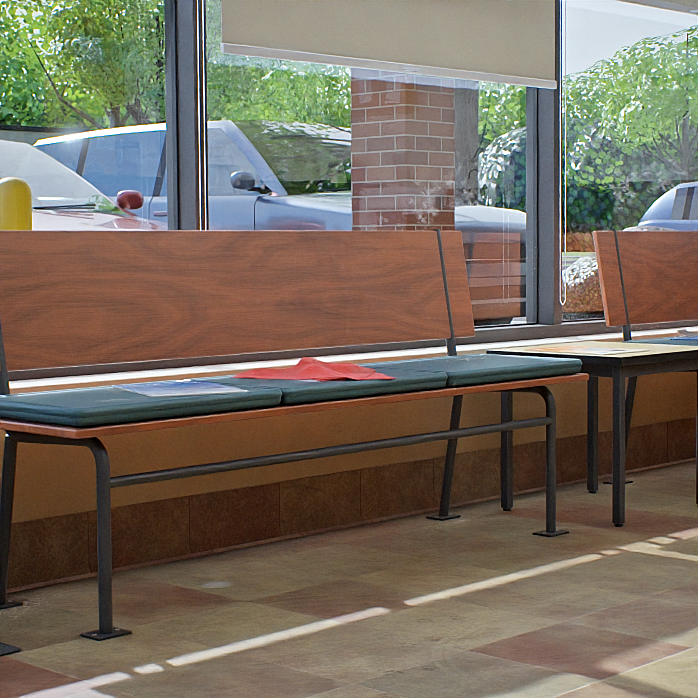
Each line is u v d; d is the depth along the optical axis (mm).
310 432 4178
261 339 3837
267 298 3870
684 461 5476
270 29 4157
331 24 4319
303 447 4162
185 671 2839
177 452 3852
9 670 2855
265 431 4061
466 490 4648
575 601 3368
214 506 3940
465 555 3872
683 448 5492
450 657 2921
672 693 2677
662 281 5128
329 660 2906
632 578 3593
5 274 3340
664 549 3928
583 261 12353
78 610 3320
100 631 3097
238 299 3802
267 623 3193
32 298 3381
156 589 3517
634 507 4552
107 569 3087
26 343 3354
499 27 4842
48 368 3396
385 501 4395
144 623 3202
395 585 3539
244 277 3825
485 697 2662
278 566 3758
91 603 3384
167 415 3147
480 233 10413
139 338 3571
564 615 3242
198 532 3905
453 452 4360
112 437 3708
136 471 3763
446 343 4348
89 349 3469
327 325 4005
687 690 2694
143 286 3600
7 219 6996
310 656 2935
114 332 3524
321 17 4291
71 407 3013
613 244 4958
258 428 4043
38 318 3384
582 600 3377
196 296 3709
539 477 4901
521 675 2795
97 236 3526
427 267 4311
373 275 4152
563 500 4685
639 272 5040
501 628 3137
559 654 2936
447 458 4365
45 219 8893
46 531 3579
